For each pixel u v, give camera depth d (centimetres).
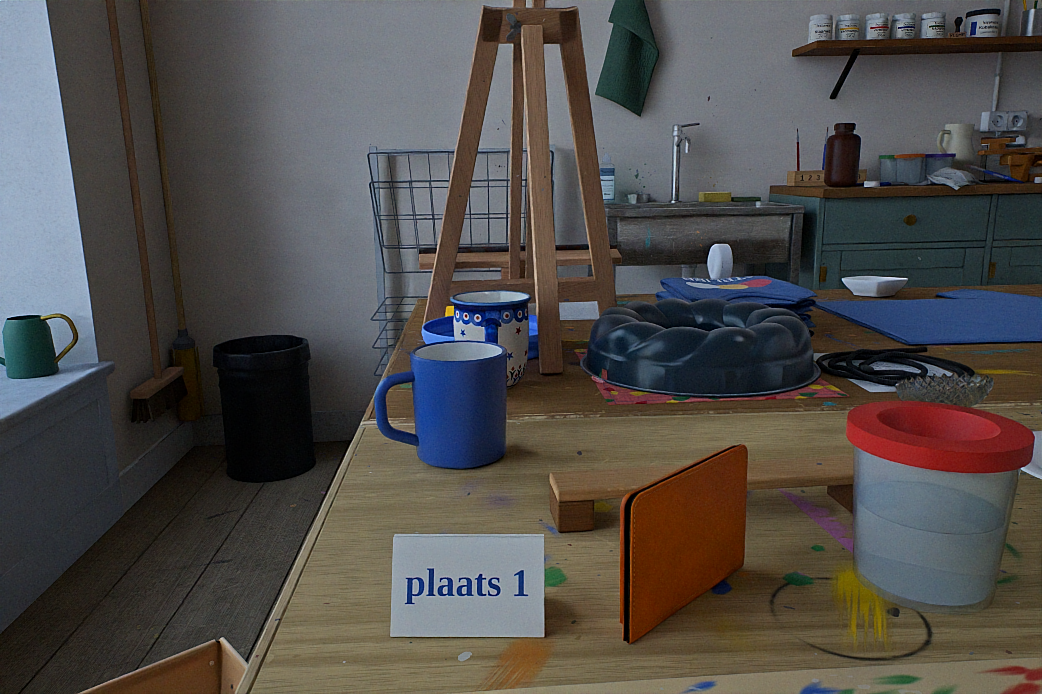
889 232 246.5
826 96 278.8
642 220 241.0
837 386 87.1
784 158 282.7
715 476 44.3
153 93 255.9
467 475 63.2
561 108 274.6
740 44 273.4
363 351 289.3
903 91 280.0
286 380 254.3
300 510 235.4
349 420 293.0
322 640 41.5
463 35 267.7
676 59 273.2
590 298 118.4
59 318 221.4
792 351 86.2
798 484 54.4
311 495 246.0
